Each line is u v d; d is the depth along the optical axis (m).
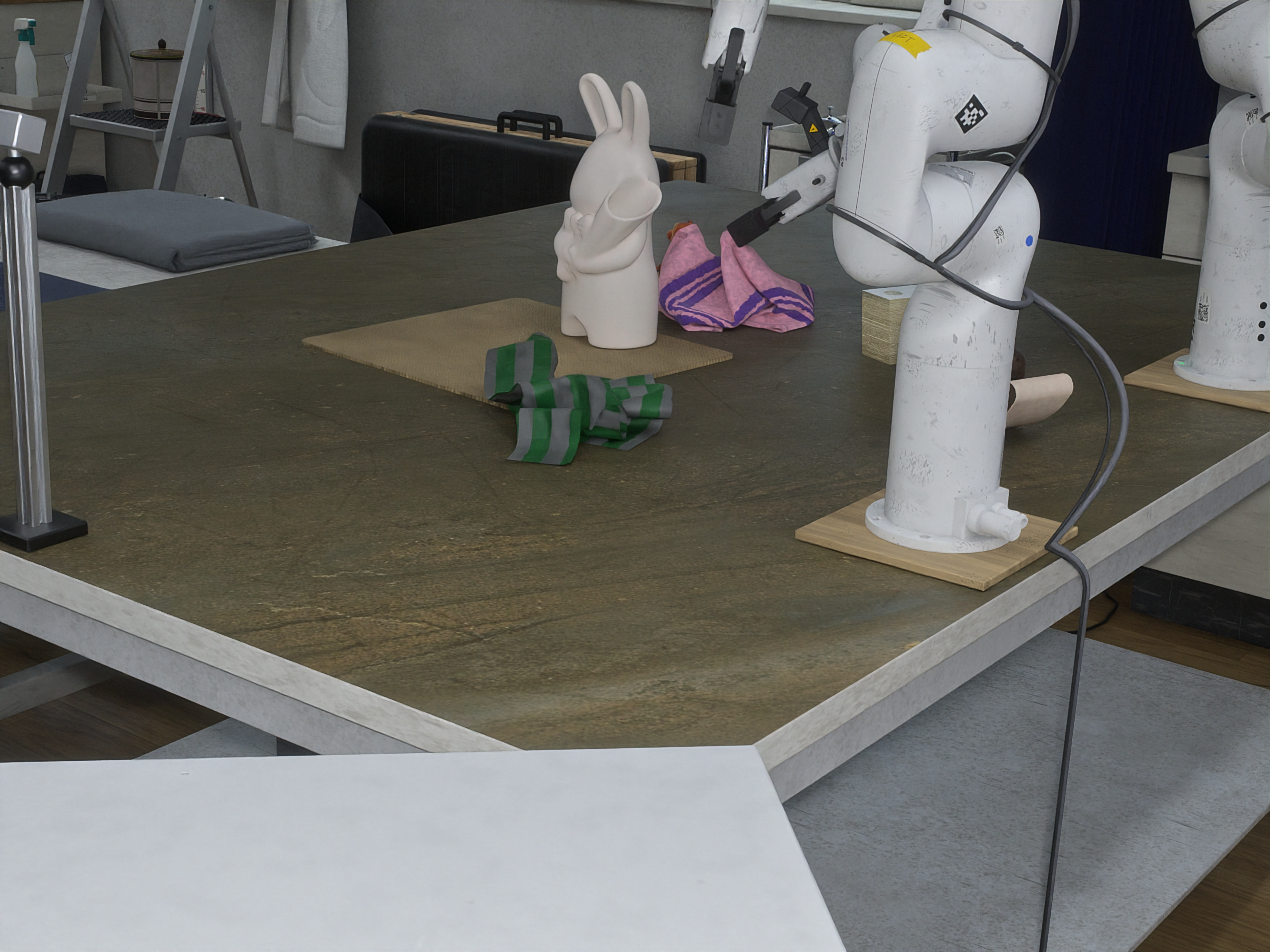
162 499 1.714
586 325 2.252
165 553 1.591
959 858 2.412
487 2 4.889
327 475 1.794
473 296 2.488
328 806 1.010
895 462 1.663
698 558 1.630
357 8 5.159
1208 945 2.688
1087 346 2.373
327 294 2.466
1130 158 3.495
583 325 2.256
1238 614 3.717
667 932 0.908
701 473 1.845
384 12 5.105
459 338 2.270
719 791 1.043
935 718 2.792
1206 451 1.980
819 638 1.479
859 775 2.613
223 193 5.635
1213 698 2.898
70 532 1.608
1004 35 1.513
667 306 2.377
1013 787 2.599
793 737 1.347
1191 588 3.763
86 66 5.031
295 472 1.799
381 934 0.896
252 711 1.455
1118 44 3.324
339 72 5.078
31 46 5.580
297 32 5.128
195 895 0.922
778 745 1.332
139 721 3.207
